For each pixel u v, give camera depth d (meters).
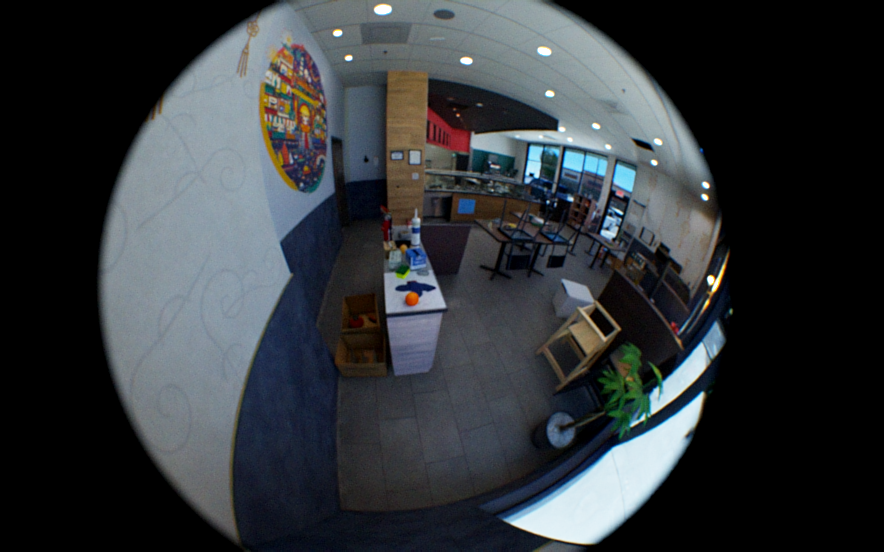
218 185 0.323
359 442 1.065
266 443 0.388
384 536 0.277
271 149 0.938
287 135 1.104
